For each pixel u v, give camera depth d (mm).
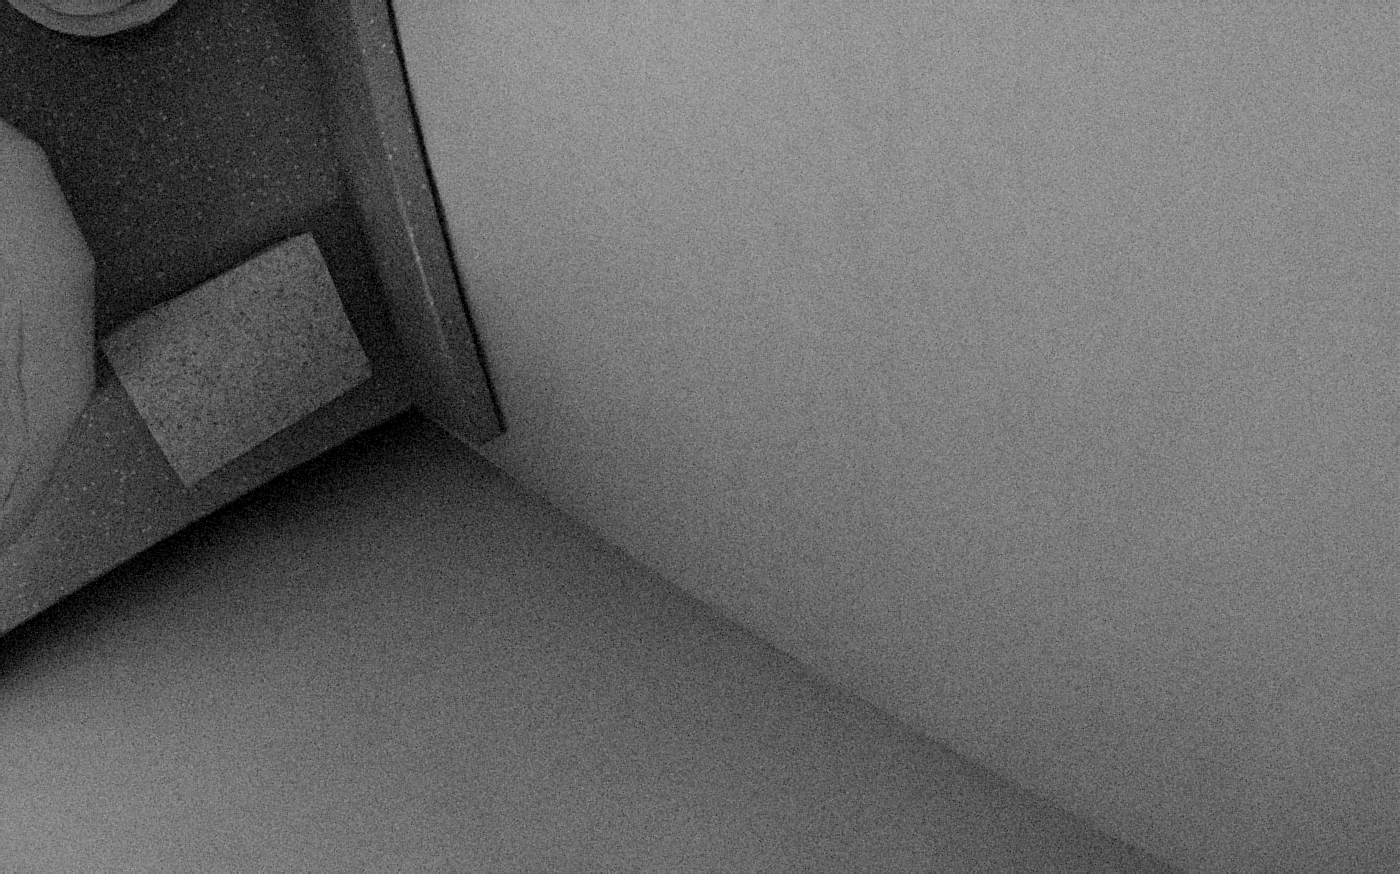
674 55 99
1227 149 51
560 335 171
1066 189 67
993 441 90
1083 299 71
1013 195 72
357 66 162
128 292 170
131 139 156
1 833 115
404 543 224
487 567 207
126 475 183
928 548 109
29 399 93
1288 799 71
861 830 117
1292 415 57
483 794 135
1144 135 57
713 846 119
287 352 198
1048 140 66
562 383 183
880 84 77
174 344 170
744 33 88
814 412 115
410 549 220
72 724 153
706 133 103
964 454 95
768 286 109
